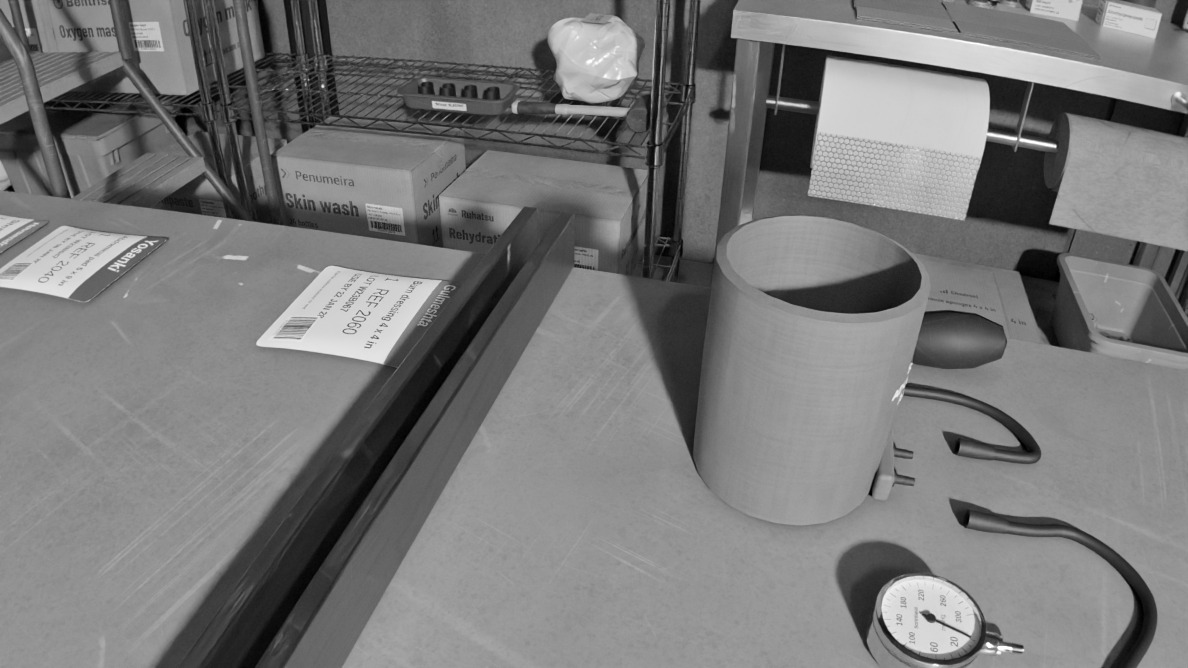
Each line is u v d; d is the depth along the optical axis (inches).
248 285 25.58
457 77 90.84
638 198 76.04
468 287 21.87
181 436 19.58
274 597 14.14
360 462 16.81
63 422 19.82
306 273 26.23
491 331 20.19
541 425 20.33
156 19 69.67
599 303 25.00
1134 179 53.19
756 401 16.16
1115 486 18.63
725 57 81.82
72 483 18.03
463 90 68.13
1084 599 15.83
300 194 77.92
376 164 74.05
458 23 87.09
